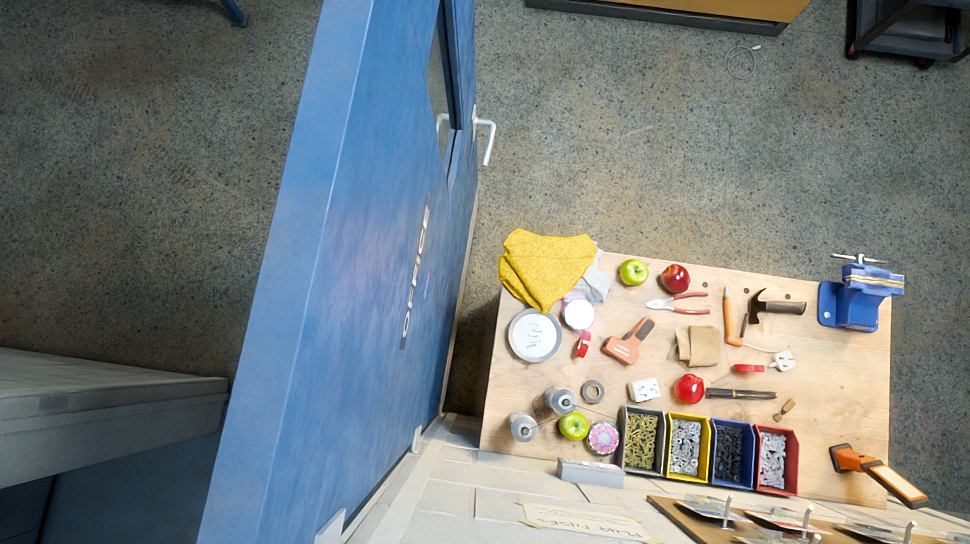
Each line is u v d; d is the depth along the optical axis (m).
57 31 2.684
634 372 1.564
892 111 2.677
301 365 0.408
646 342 1.578
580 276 1.564
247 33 2.696
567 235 2.551
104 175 2.567
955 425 2.433
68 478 2.343
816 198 2.598
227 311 2.470
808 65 2.711
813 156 2.632
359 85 0.439
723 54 2.714
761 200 2.592
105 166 2.574
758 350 1.579
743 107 2.669
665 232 2.560
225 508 0.376
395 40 0.531
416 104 0.688
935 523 1.407
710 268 1.617
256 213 2.547
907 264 2.551
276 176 2.578
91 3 2.711
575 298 1.565
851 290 1.529
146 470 2.353
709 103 2.670
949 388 2.459
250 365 0.392
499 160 2.606
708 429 1.475
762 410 1.551
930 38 2.563
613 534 0.871
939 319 2.510
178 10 2.711
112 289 2.479
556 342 1.557
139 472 2.352
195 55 2.673
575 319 1.545
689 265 1.617
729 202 2.588
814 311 1.600
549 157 2.613
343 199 0.446
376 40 0.467
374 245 0.583
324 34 0.435
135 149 2.590
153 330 2.452
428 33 0.692
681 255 2.543
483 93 2.662
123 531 2.312
